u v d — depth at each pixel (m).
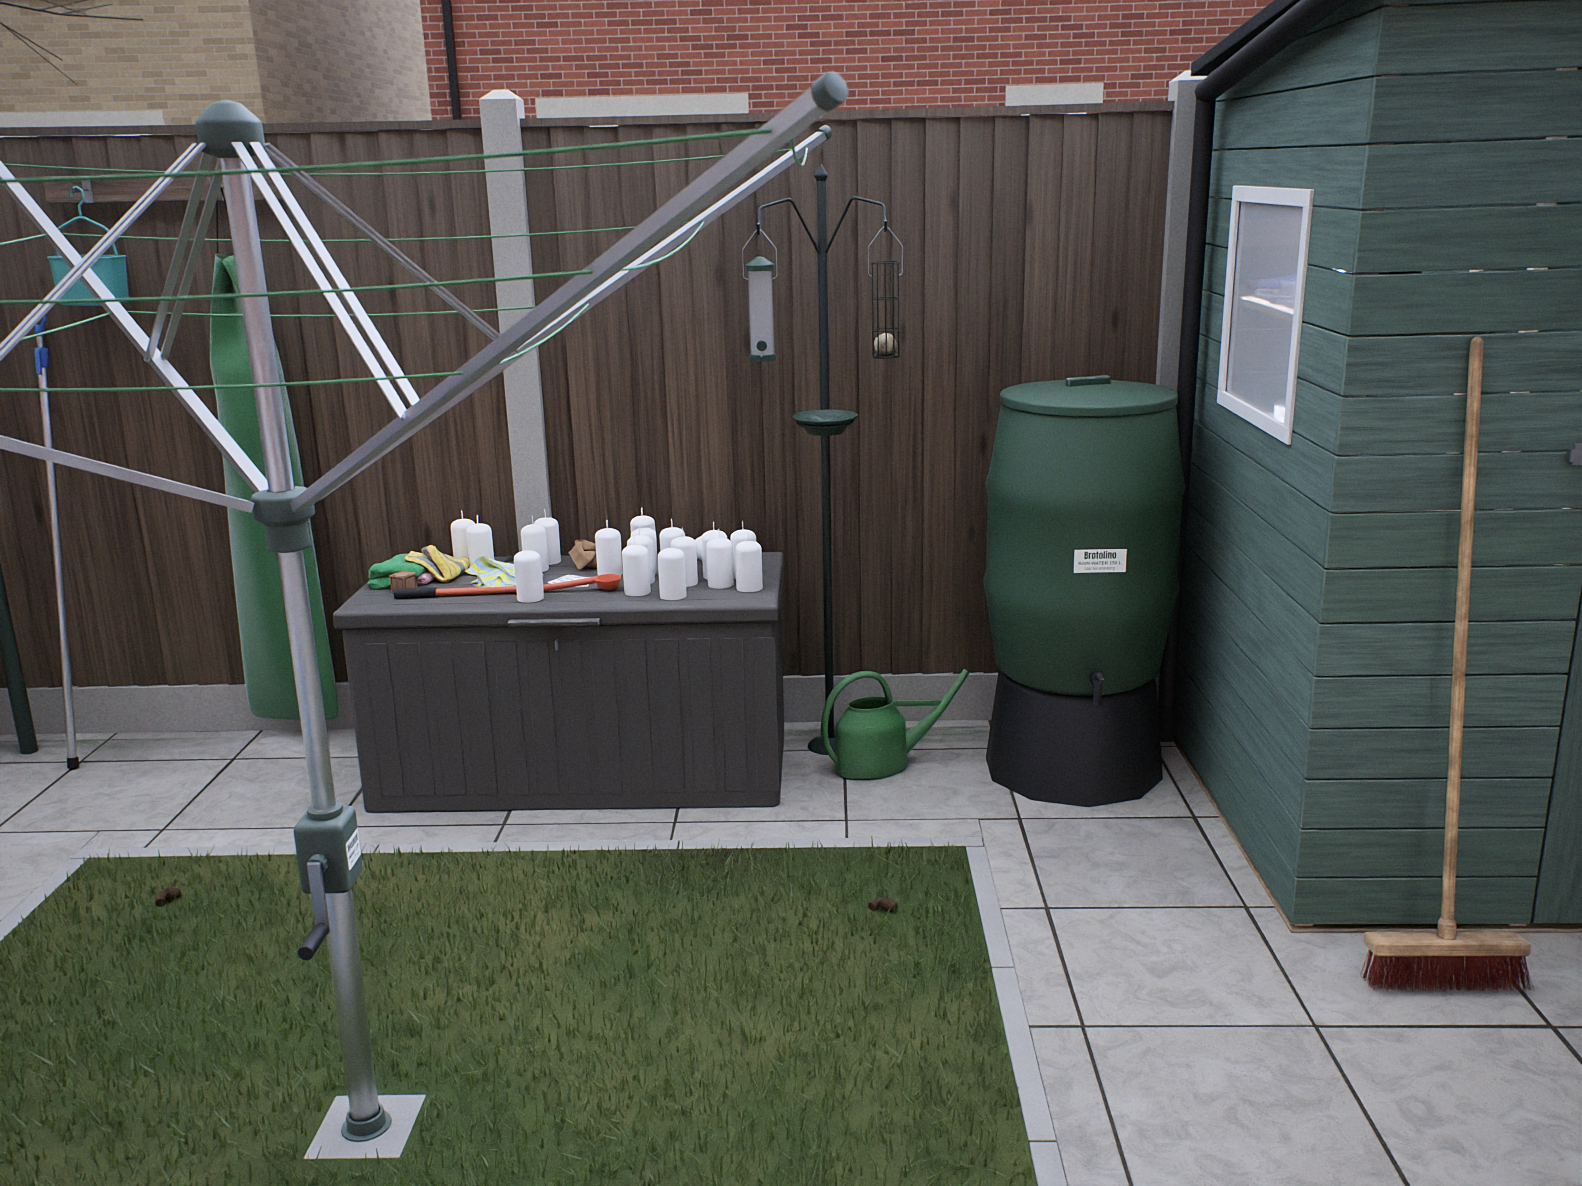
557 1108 2.566
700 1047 2.730
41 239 3.926
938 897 3.261
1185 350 3.663
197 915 3.272
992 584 3.703
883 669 4.260
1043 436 3.465
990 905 3.221
